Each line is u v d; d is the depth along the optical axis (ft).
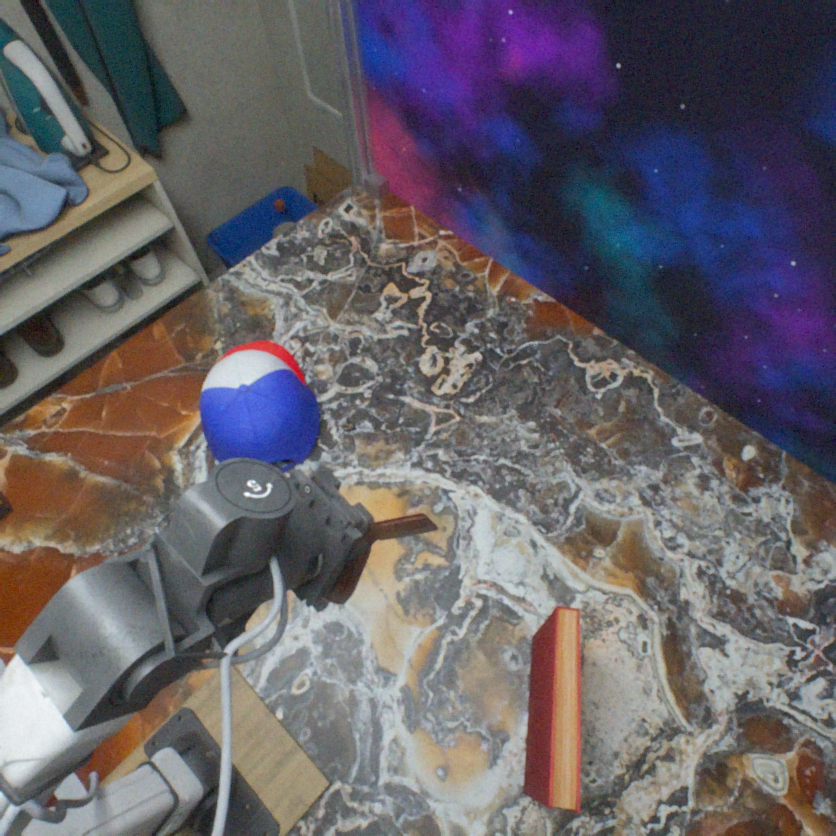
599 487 3.124
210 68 5.374
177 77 5.212
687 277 2.895
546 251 3.493
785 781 2.476
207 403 2.970
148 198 4.541
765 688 2.646
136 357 3.607
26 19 4.203
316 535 1.550
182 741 2.151
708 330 3.020
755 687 2.649
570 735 1.990
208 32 5.166
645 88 2.423
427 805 2.469
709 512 3.043
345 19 3.261
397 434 3.307
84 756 1.220
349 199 4.220
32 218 3.747
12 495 3.191
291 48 5.397
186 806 1.981
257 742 2.562
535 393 3.410
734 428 3.269
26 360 4.614
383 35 3.277
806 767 2.498
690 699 2.632
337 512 1.539
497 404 3.382
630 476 3.149
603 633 2.775
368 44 3.409
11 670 1.140
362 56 3.500
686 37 2.186
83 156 4.084
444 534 3.024
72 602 1.142
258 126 6.110
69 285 4.198
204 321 3.726
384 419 3.355
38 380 4.521
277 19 5.265
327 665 2.740
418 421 3.343
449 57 3.047
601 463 3.190
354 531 1.541
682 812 2.434
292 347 3.612
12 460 3.292
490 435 3.288
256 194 6.631
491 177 3.411
